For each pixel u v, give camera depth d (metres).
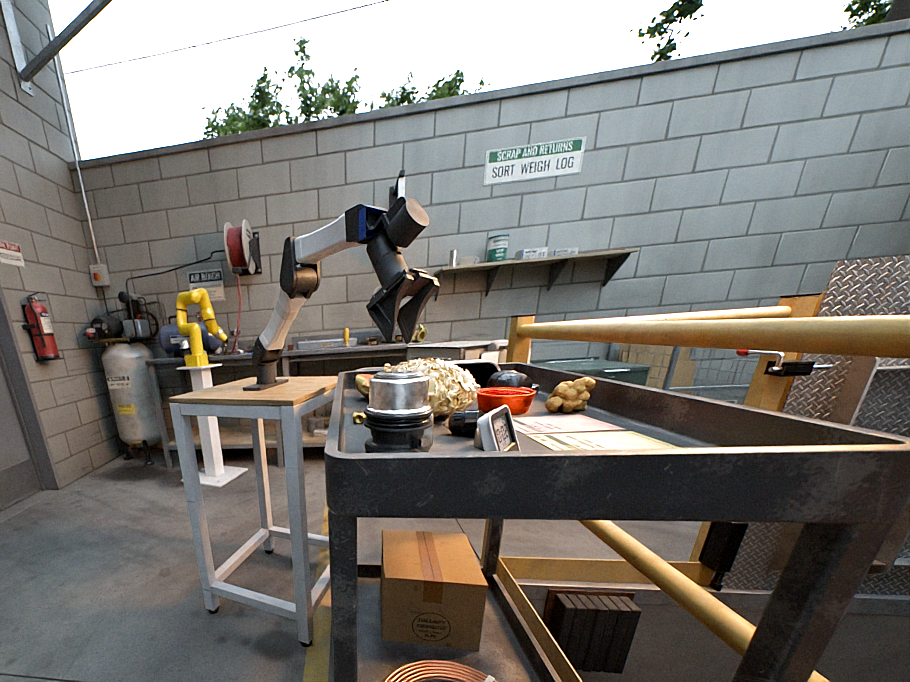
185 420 1.158
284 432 0.986
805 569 0.361
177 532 2.026
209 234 2.926
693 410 0.498
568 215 2.540
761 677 0.402
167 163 2.803
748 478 0.316
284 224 2.823
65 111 2.768
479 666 0.957
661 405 0.549
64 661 1.242
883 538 0.327
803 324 0.441
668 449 0.327
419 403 0.462
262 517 1.705
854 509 0.312
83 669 1.206
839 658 1.354
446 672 0.927
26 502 2.581
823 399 1.113
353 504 0.382
